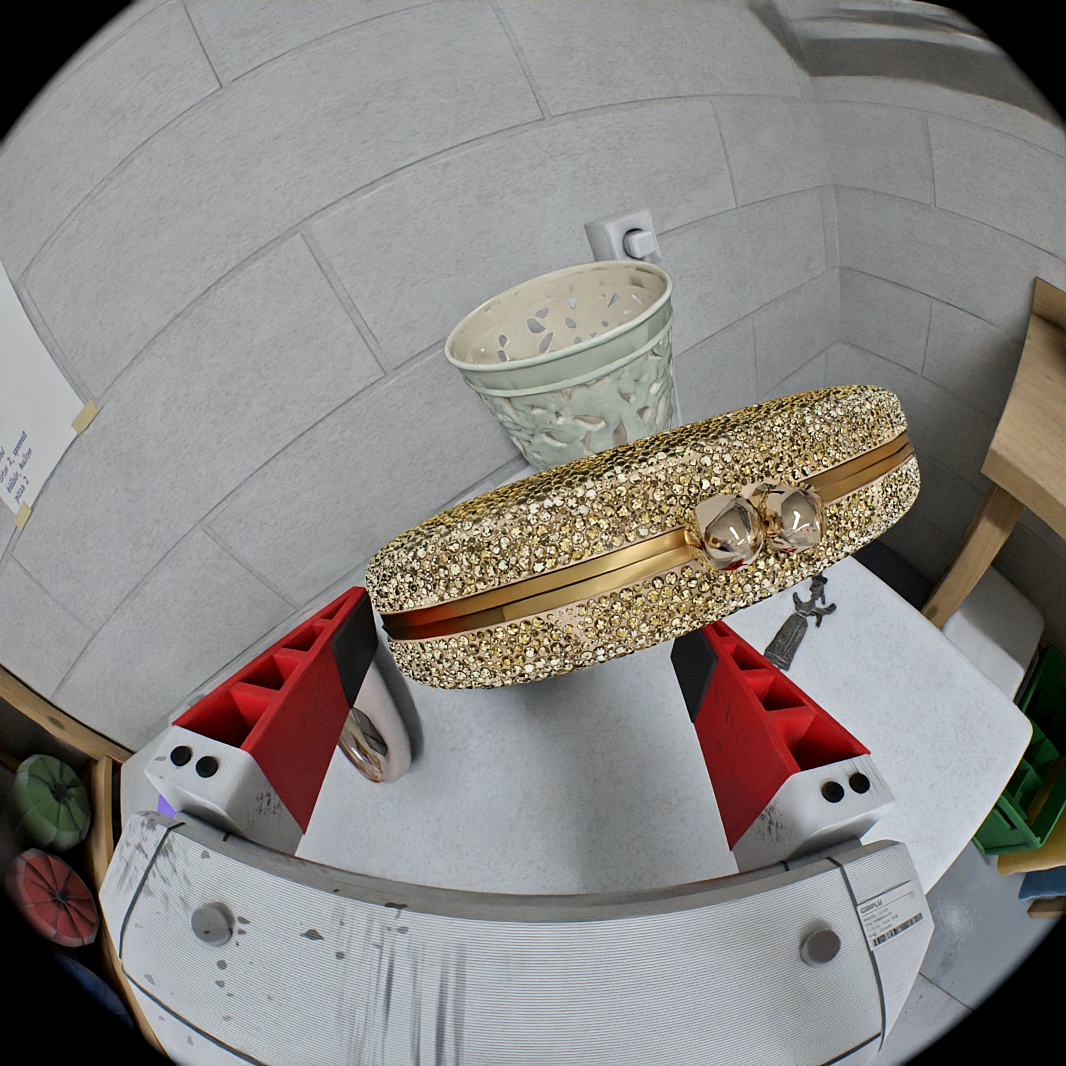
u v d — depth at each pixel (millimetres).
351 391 439
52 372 219
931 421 708
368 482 510
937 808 145
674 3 261
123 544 362
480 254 421
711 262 564
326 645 86
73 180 125
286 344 374
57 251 159
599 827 235
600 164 408
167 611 436
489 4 222
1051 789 286
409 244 379
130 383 292
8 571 247
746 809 65
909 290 578
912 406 743
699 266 559
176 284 274
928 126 276
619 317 303
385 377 451
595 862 219
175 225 239
